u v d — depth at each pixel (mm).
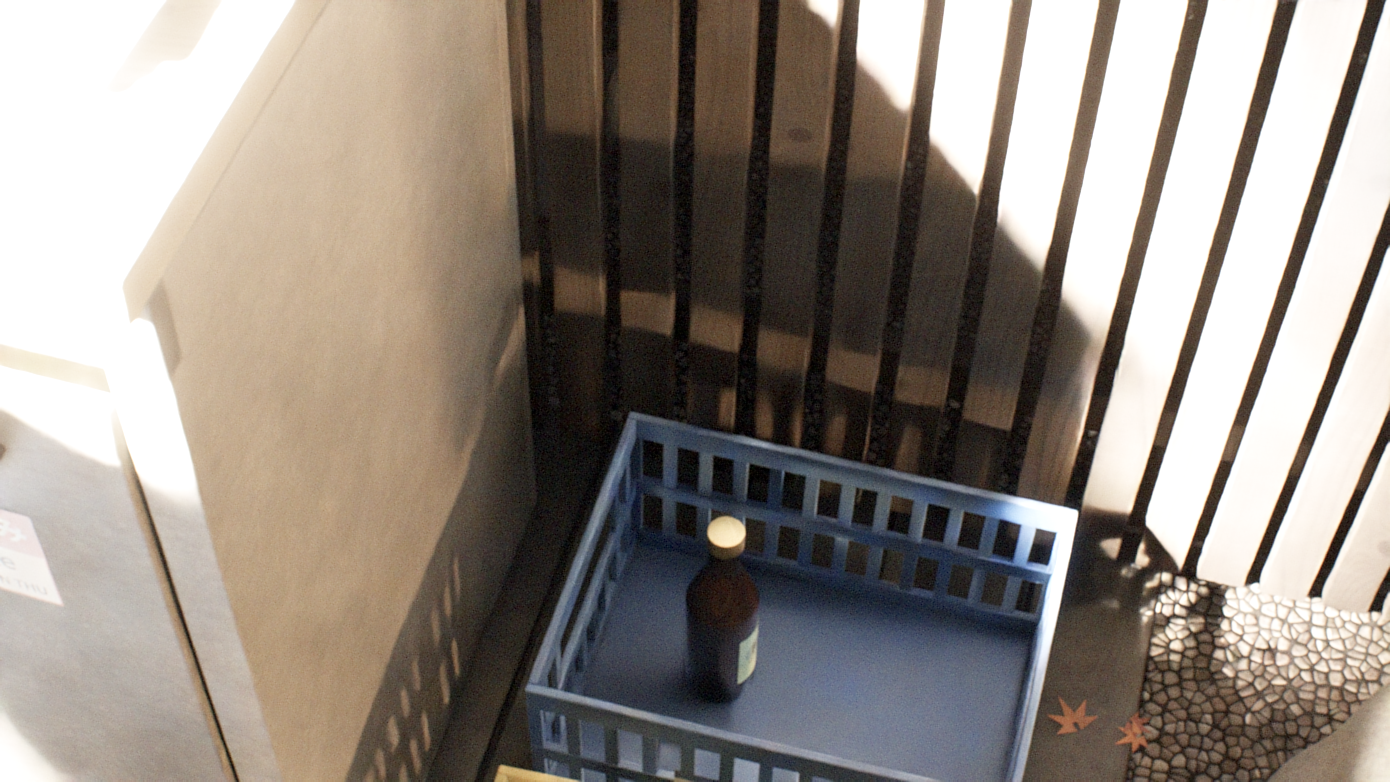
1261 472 1786
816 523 1891
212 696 1360
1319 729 1876
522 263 1841
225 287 1137
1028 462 1859
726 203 1714
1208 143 1520
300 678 1418
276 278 1211
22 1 1096
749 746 1640
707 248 1762
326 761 1519
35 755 1527
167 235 1043
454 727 1873
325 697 1485
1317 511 1803
